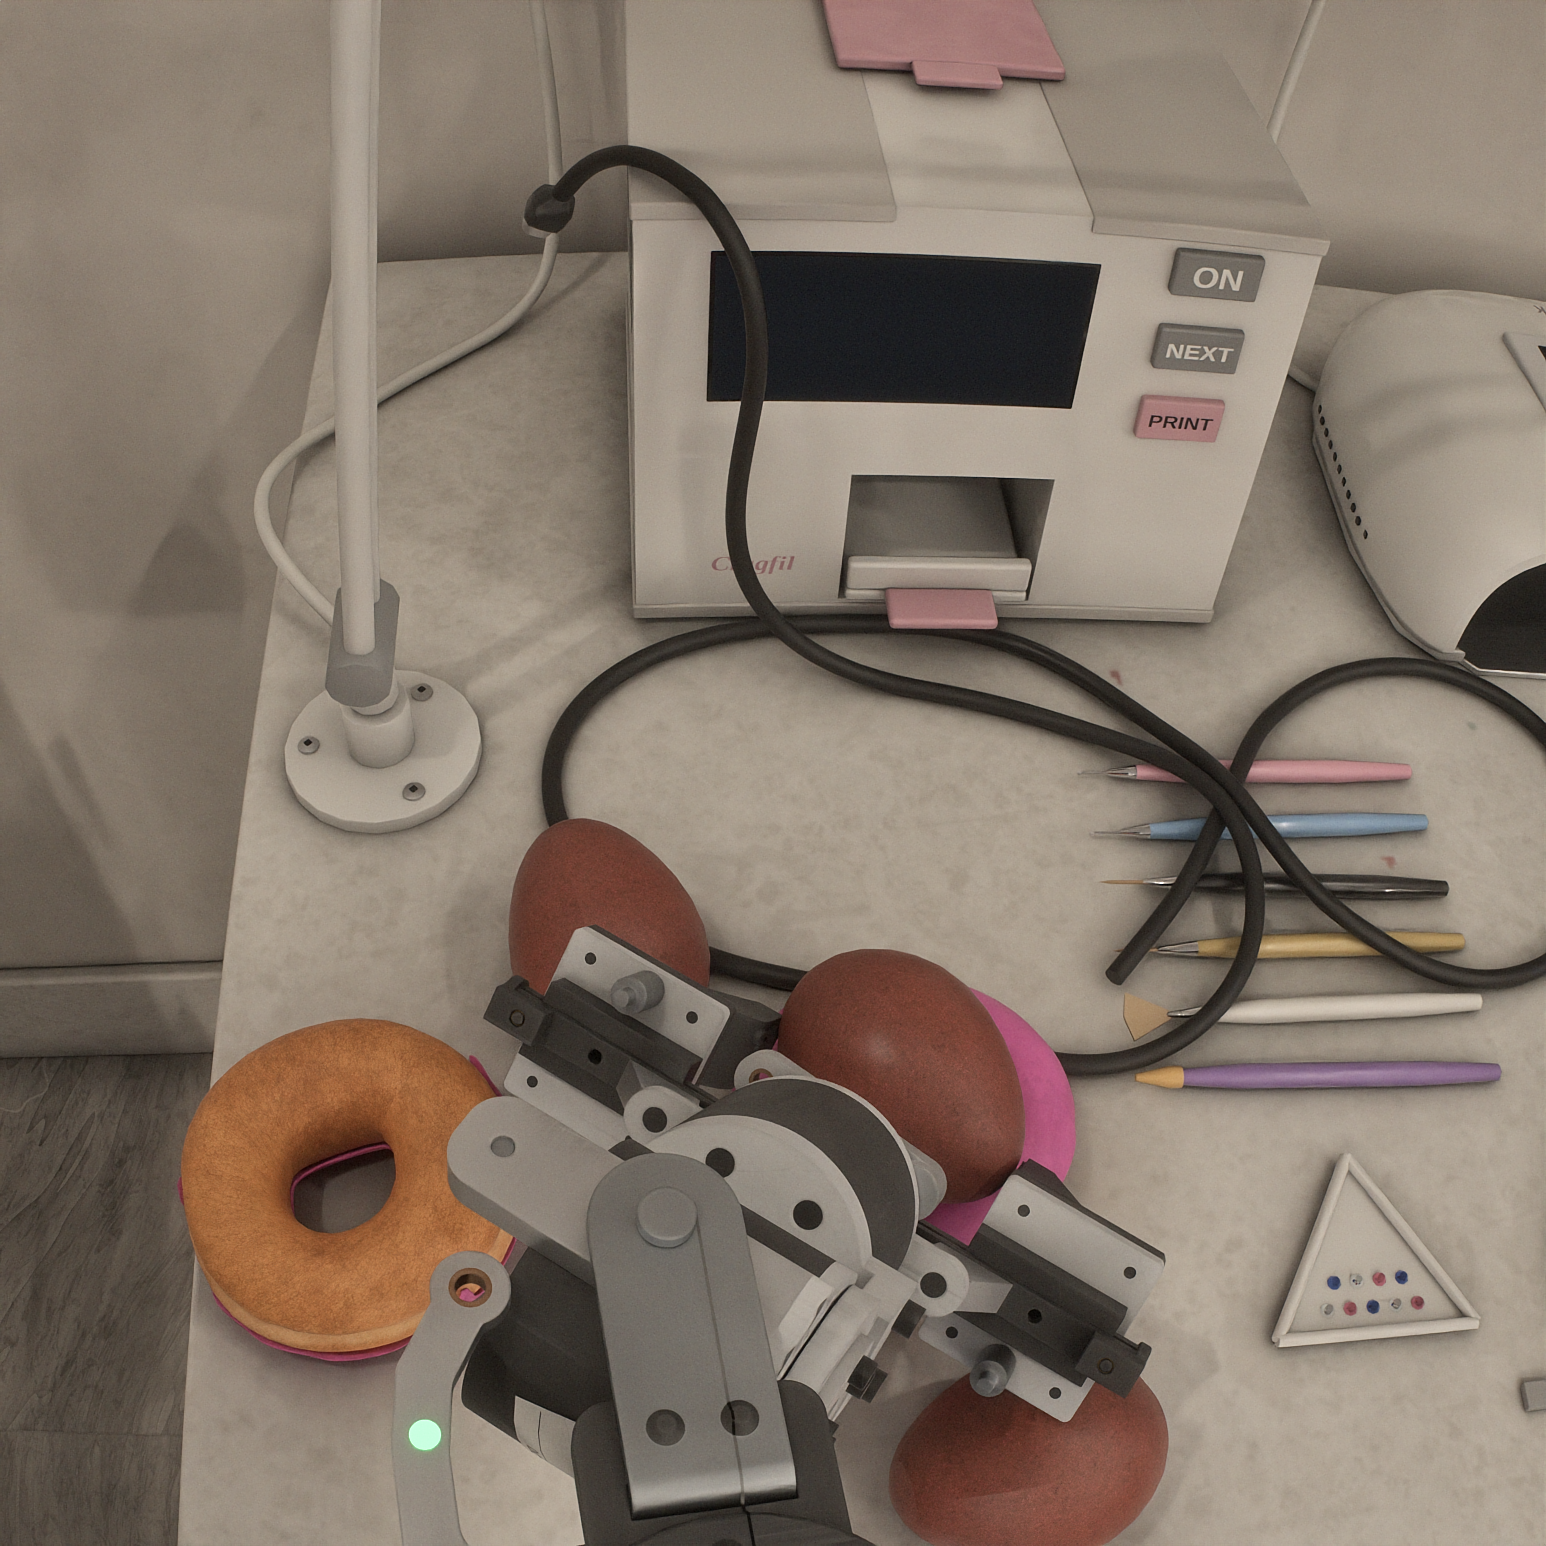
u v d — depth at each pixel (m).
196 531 0.948
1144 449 0.579
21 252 0.765
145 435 0.882
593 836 0.532
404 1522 0.260
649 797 0.611
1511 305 0.654
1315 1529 0.484
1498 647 0.657
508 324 0.736
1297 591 0.672
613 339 0.740
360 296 0.429
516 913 0.532
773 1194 0.347
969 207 0.492
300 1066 0.512
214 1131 0.501
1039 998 0.573
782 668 0.642
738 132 0.510
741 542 0.582
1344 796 0.619
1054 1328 0.400
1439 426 0.620
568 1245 0.278
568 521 0.680
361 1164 0.540
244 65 0.688
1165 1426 0.459
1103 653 0.650
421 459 0.699
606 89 0.716
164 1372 1.289
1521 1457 0.493
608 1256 0.269
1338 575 0.678
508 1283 0.283
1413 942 0.578
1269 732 0.633
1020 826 0.608
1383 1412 0.502
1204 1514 0.487
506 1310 0.283
